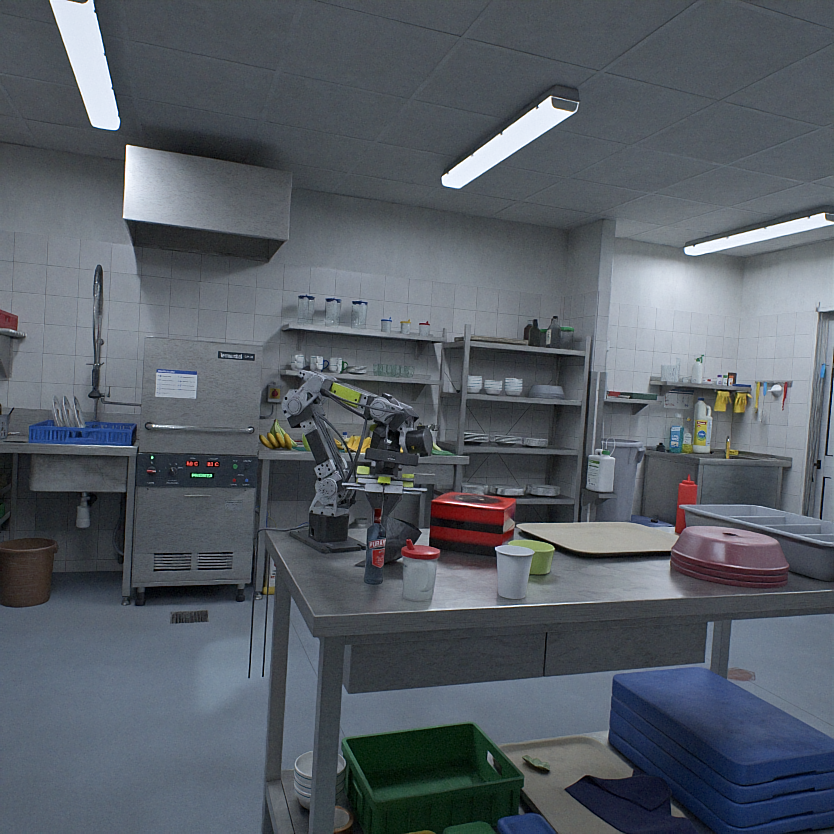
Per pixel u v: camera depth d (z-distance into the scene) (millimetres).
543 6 2304
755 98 2884
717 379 5671
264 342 4627
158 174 3599
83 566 4337
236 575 3898
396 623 1246
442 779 1873
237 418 3839
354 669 1288
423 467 4285
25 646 3127
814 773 1744
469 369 5125
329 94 3110
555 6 2299
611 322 5506
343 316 4793
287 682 2924
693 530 1715
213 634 3416
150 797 2073
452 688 2968
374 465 1654
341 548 1660
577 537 1990
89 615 3572
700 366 5645
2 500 4170
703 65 2633
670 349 5705
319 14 2442
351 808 1725
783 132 3214
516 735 2592
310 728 2547
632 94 2918
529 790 1813
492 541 1710
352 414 4852
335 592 1336
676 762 1854
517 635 1397
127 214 3561
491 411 5203
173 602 3858
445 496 1823
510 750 2004
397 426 1635
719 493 5155
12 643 3151
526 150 3661
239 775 2217
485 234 5109
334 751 1263
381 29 2517
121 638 3291
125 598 3773
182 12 2486
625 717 2065
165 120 3556
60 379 4238
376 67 2818
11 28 2684
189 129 3664
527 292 5247
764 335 5671
